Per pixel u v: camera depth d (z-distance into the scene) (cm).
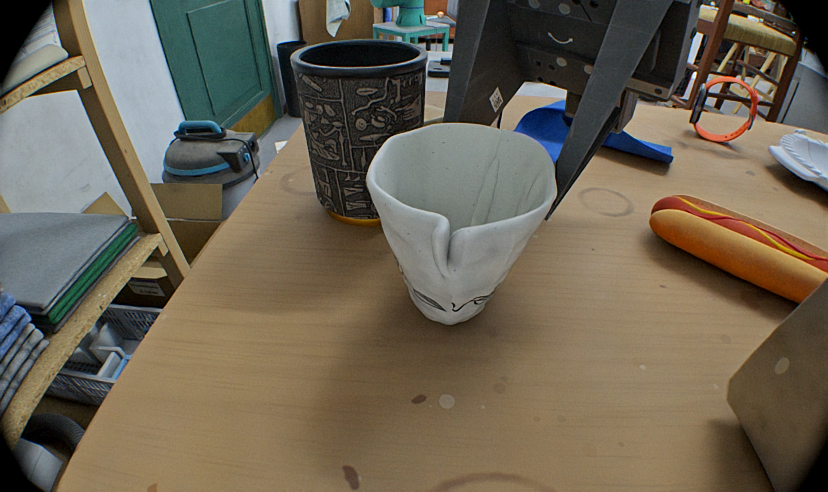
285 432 15.8
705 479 14.1
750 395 14.5
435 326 20.2
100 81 58.8
